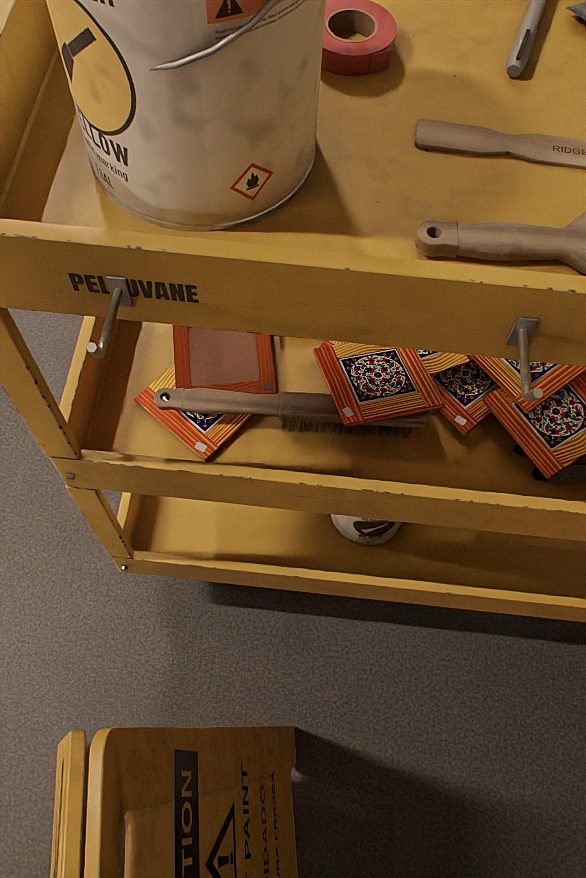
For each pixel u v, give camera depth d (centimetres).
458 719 112.9
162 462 70.1
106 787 52.9
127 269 43.6
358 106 57.4
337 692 114.1
